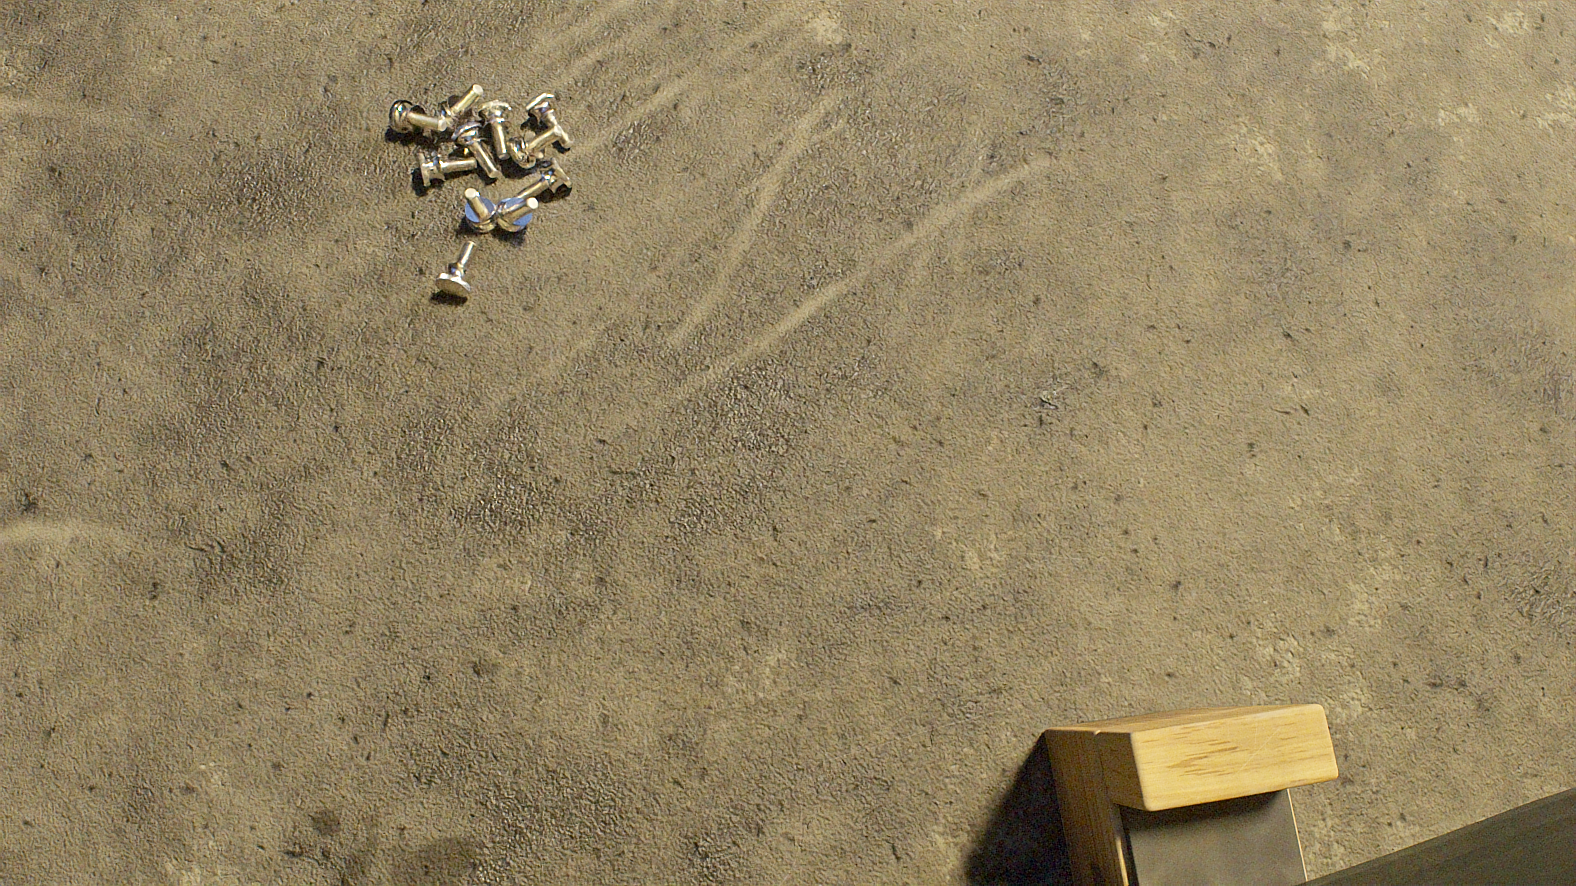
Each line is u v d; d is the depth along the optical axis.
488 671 0.532
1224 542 0.562
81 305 0.577
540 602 0.542
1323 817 0.526
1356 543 0.564
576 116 0.618
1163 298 0.598
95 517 0.546
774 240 0.601
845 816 0.519
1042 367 0.585
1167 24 0.648
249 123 0.610
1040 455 0.571
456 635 0.536
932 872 0.514
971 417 0.576
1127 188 0.616
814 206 0.607
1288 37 0.648
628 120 0.618
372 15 0.632
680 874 0.510
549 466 0.561
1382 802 0.528
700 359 0.580
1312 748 0.408
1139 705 0.538
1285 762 0.407
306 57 0.623
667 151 0.613
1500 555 0.565
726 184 0.609
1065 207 0.612
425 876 0.506
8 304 0.576
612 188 0.606
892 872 0.513
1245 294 0.601
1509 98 0.644
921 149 0.619
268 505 0.551
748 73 0.629
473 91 0.587
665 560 0.550
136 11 0.629
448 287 0.575
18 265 0.582
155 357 0.570
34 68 0.617
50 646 0.527
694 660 0.537
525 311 0.584
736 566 0.550
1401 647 0.550
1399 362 0.593
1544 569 0.563
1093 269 0.602
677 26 0.636
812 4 0.643
